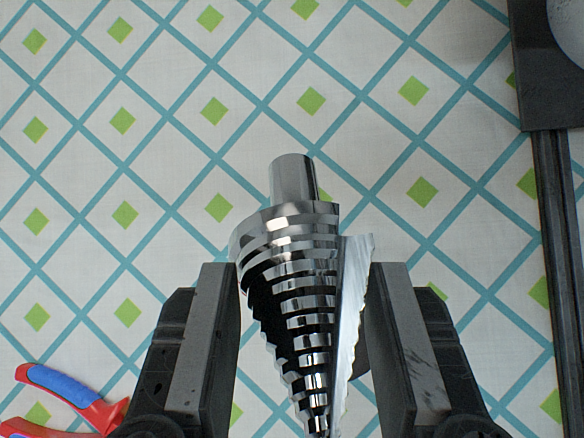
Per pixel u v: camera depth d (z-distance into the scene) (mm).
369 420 373
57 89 435
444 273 375
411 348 77
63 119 432
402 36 396
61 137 430
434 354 81
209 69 417
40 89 437
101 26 434
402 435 72
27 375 395
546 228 360
